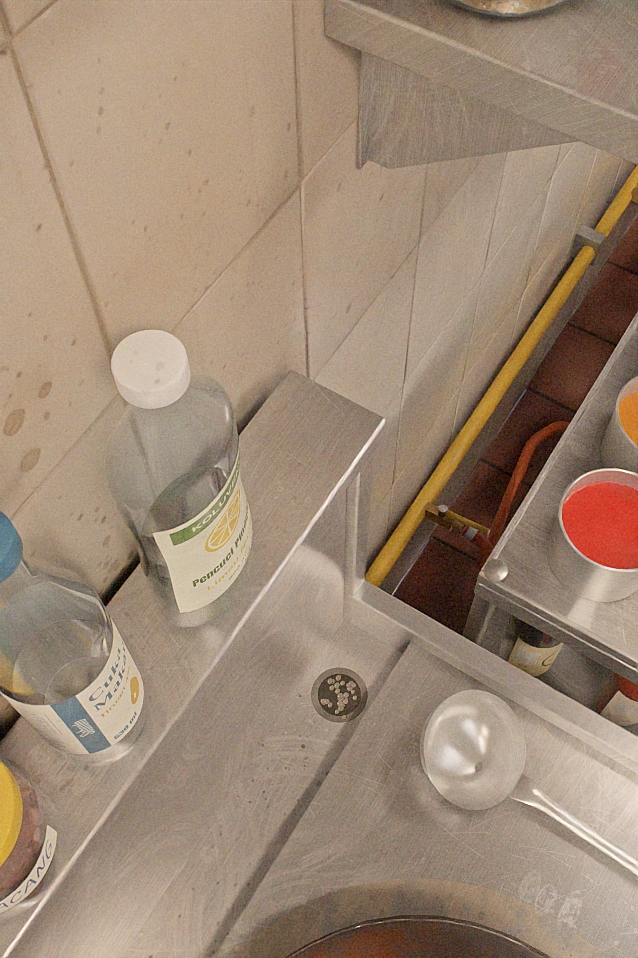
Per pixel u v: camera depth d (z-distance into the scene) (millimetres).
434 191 989
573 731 1014
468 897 952
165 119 538
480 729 1019
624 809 990
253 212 678
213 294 684
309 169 720
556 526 1018
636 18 597
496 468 2060
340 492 772
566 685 1339
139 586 727
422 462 1574
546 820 986
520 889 956
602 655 1025
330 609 1046
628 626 1031
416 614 1061
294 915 946
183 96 543
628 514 1023
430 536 1990
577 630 1013
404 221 954
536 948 931
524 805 992
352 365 1027
